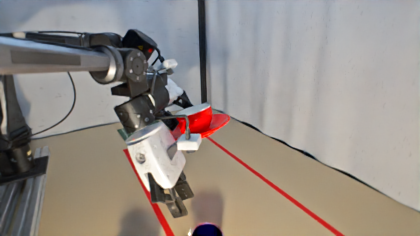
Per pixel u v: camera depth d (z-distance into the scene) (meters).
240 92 1.161
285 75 0.887
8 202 0.600
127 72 0.338
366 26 0.613
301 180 0.714
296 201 0.627
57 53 0.244
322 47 0.732
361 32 0.625
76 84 1.100
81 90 1.118
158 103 0.419
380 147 0.634
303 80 0.819
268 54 0.927
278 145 0.935
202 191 0.679
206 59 1.390
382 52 0.589
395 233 0.521
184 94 0.606
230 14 1.098
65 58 0.253
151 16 1.179
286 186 0.689
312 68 0.786
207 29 1.299
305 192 0.661
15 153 0.689
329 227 0.542
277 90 0.937
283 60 0.882
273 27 0.881
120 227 0.561
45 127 1.074
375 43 0.602
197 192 0.675
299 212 0.590
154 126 0.411
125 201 0.648
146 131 0.409
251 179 0.726
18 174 0.704
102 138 1.048
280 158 0.840
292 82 0.860
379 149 0.638
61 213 0.611
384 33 0.577
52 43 0.289
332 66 0.706
